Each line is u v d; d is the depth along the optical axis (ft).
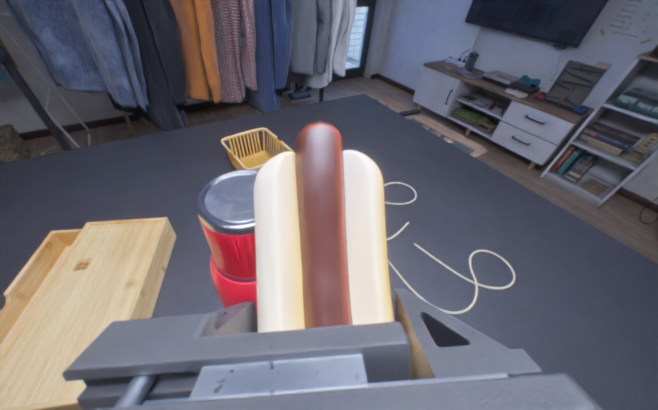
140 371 0.214
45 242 1.556
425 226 2.081
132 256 1.500
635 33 5.727
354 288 0.386
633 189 6.552
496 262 1.869
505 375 0.202
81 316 1.247
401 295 0.384
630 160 5.789
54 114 6.879
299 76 4.407
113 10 2.291
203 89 3.253
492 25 7.613
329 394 0.175
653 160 6.123
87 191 2.122
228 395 0.189
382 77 11.999
